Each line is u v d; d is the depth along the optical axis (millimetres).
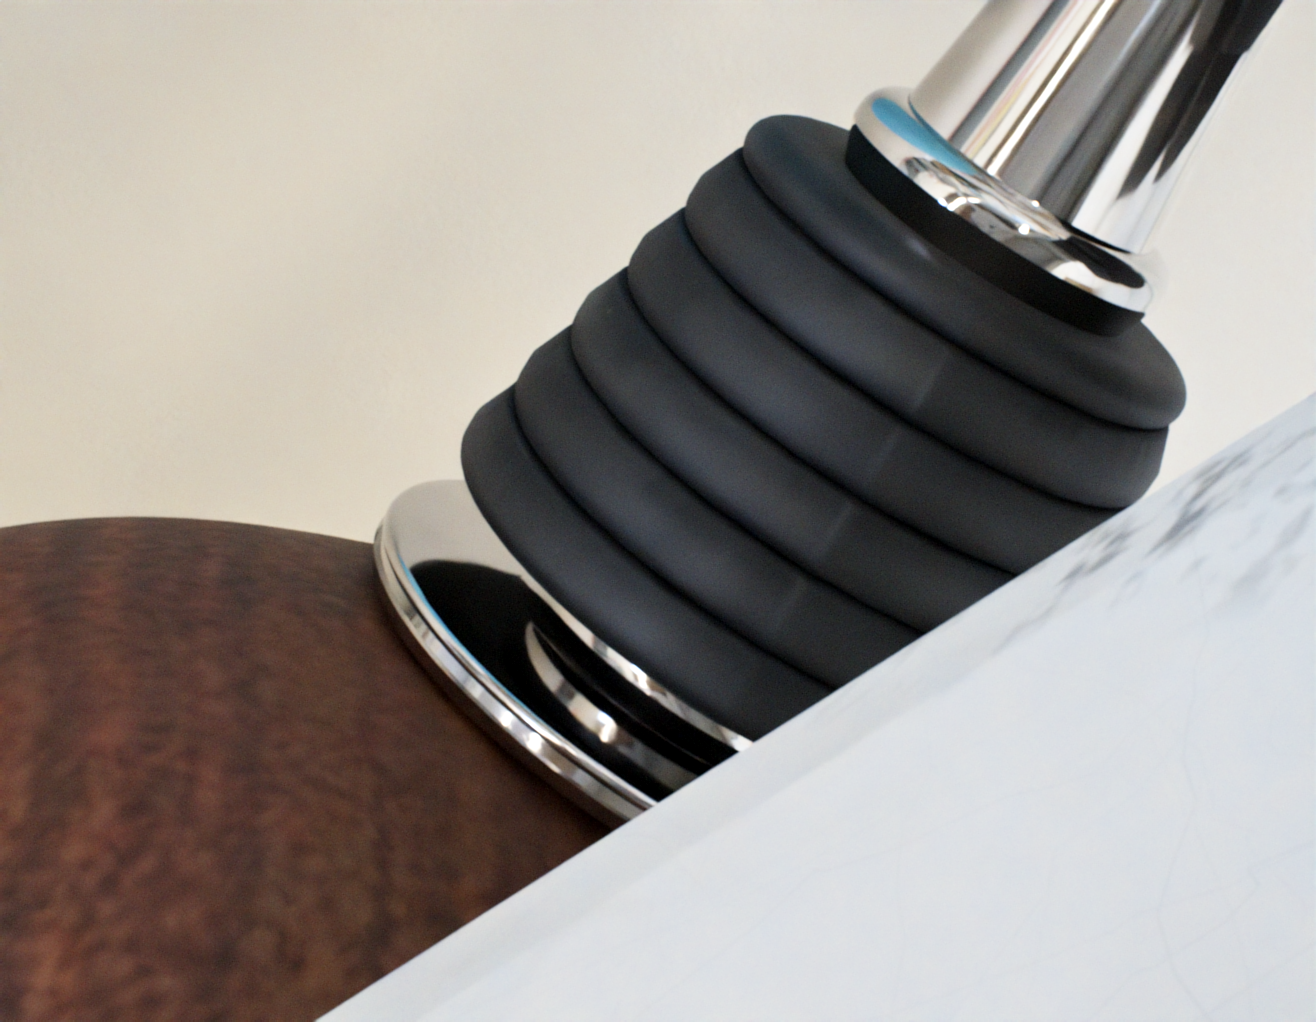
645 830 75
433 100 205
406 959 109
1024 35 117
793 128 121
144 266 210
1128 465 118
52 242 207
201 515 223
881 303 114
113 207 206
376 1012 75
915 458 115
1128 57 116
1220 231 223
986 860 64
